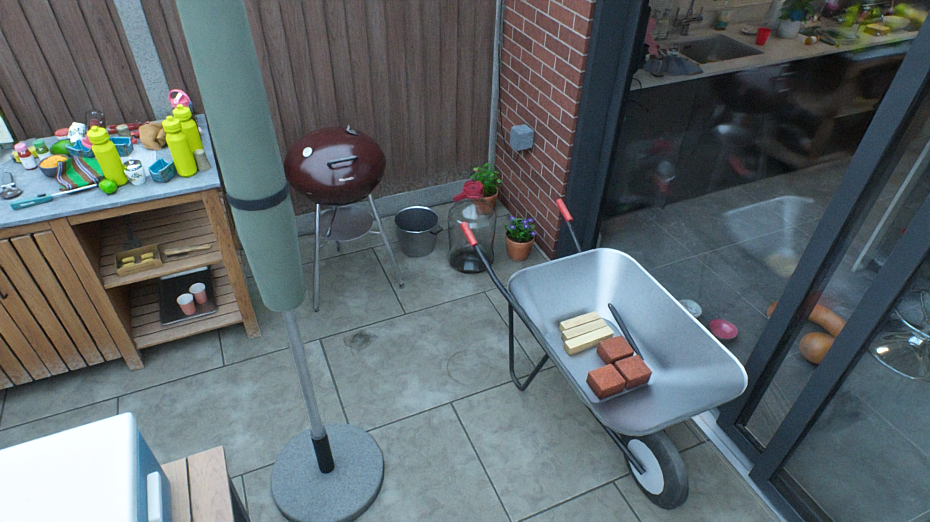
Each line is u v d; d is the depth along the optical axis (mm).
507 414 2556
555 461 2384
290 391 2631
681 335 2253
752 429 2519
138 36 2538
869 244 3208
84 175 2278
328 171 2534
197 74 1195
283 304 1610
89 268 2311
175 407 2554
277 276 1536
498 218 3689
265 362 2757
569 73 2723
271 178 1362
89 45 2488
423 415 2544
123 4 2446
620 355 2305
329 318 2986
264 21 2712
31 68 2460
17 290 2378
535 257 3395
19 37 2379
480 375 2720
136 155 2429
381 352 2817
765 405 2617
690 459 2404
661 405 2030
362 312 3024
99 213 2204
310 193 2587
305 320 2972
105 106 2658
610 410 2115
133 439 1279
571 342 2379
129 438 1270
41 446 1249
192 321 2786
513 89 3274
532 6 2875
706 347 2160
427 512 2211
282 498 2186
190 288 2846
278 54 2822
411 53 3093
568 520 2197
